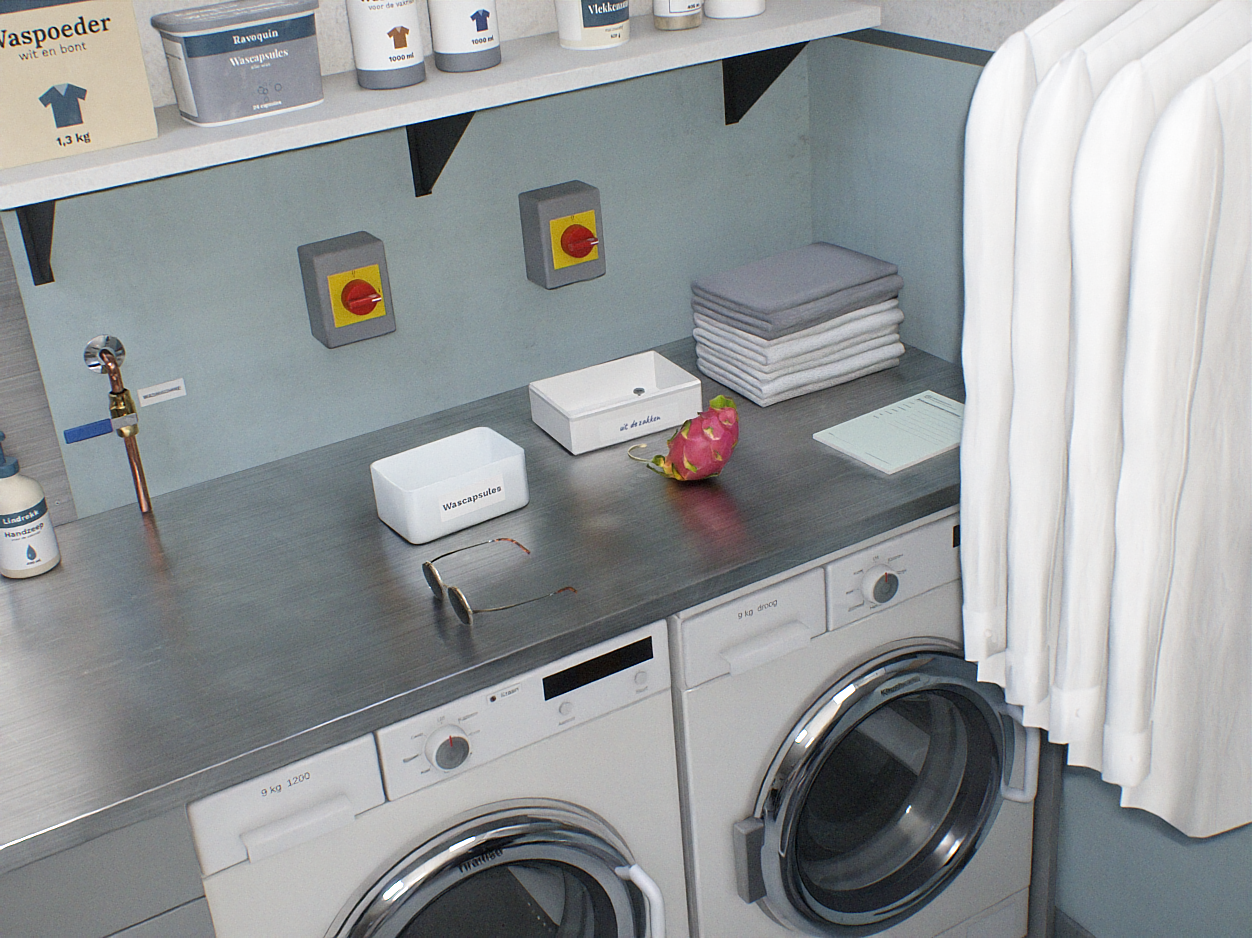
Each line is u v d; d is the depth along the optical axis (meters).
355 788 1.758
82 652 1.766
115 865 1.580
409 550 1.921
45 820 1.496
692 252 2.433
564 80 1.947
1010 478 1.439
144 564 1.942
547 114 2.224
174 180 1.985
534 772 1.890
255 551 1.950
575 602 1.780
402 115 1.853
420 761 1.792
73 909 1.572
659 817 2.025
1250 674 1.476
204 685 1.685
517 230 2.262
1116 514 1.318
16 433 1.988
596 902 1.984
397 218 2.159
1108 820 2.324
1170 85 1.249
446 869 1.811
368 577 1.869
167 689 1.684
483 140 2.186
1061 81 1.286
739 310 2.203
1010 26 2.036
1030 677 1.522
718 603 1.922
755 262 2.324
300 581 1.873
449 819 1.858
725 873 2.096
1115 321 1.292
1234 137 1.204
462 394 2.307
